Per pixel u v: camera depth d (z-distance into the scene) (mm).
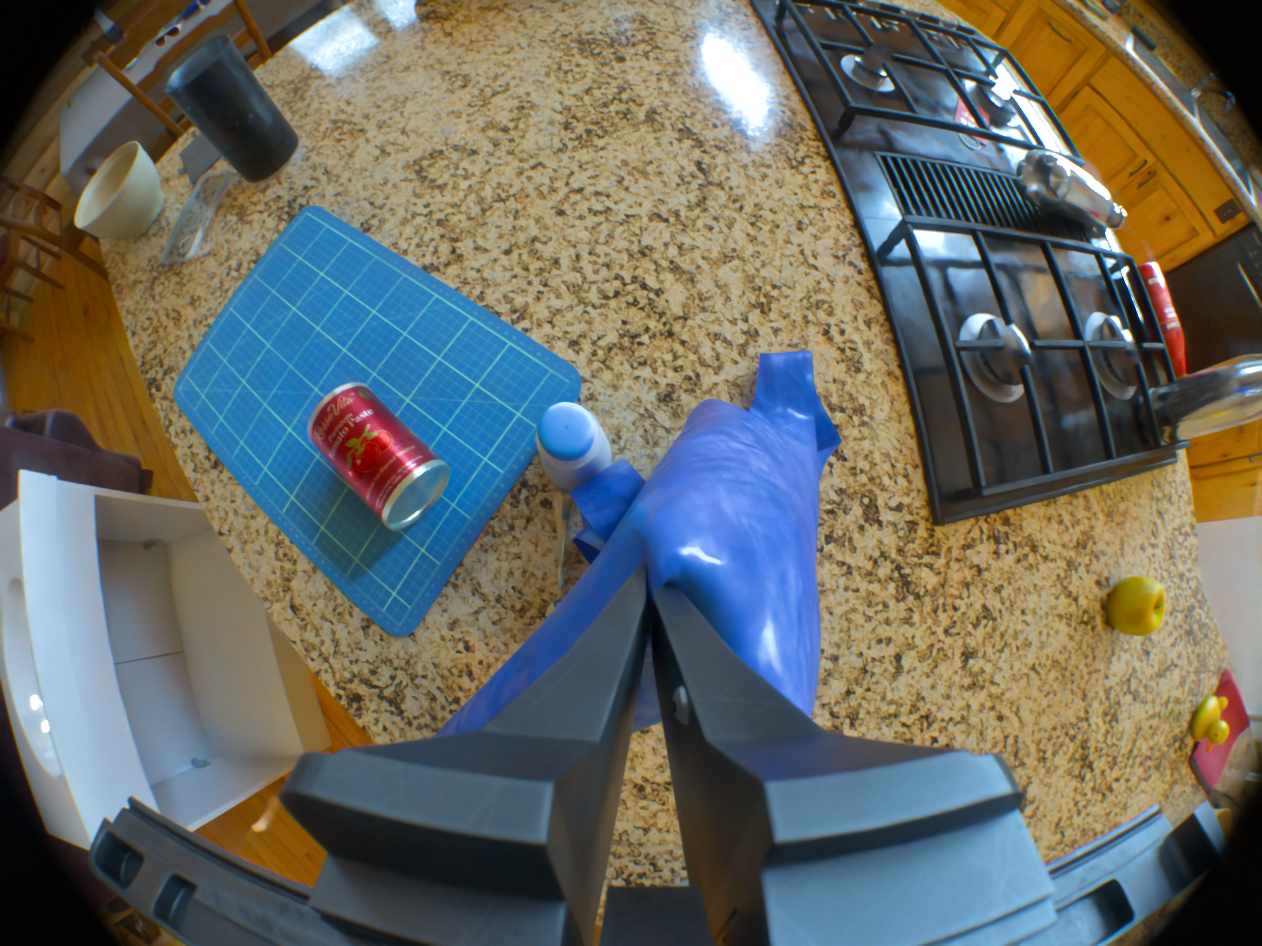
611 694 65
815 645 144
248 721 1046
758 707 61
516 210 464
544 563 405
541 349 434
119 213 389
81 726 418
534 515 412
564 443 310
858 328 448
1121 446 429
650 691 225
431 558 401
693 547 101
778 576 123
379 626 391
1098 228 491
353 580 395
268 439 415
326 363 429
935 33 553
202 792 733
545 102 494
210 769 901
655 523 112
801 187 477
